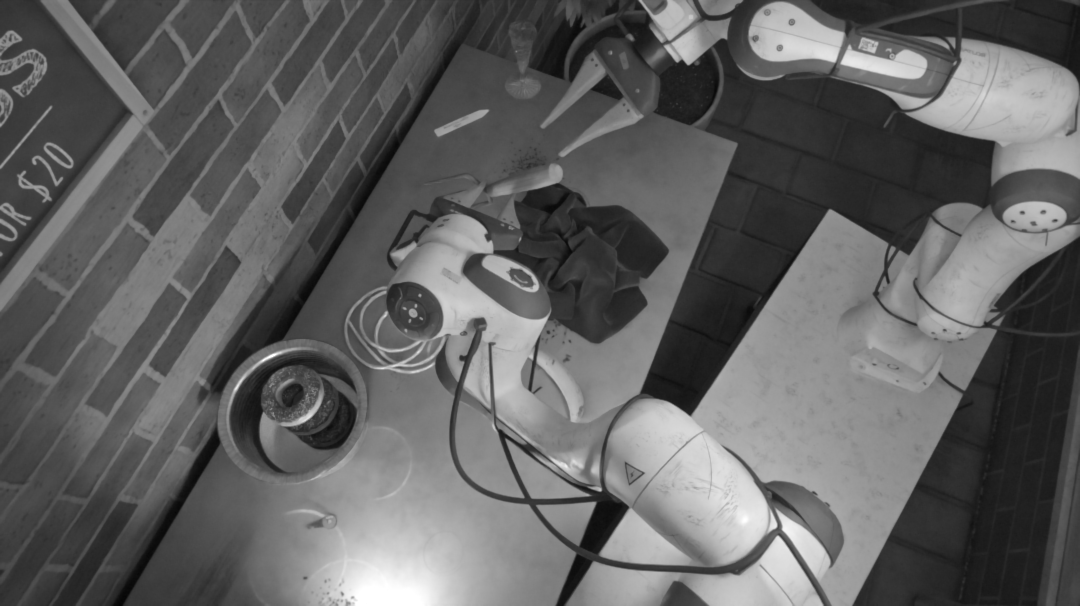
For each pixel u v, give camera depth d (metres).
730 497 0.673
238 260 1.142
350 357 1.311
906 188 2.427
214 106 0.950
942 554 1.993
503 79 1.546
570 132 1.499
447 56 1.613
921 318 1.207
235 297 1.175
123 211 0.869
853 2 2.720
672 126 1.509
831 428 1.476
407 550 1.190
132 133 0.811
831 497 1.425
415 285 0.756
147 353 1.016
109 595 1.162
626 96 0.991
